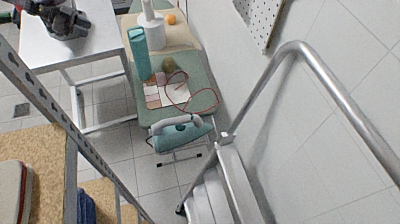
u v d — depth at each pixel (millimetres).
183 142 925
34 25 1384
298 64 523
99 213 691
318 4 430
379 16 326
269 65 567
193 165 1794
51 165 417
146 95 1051
